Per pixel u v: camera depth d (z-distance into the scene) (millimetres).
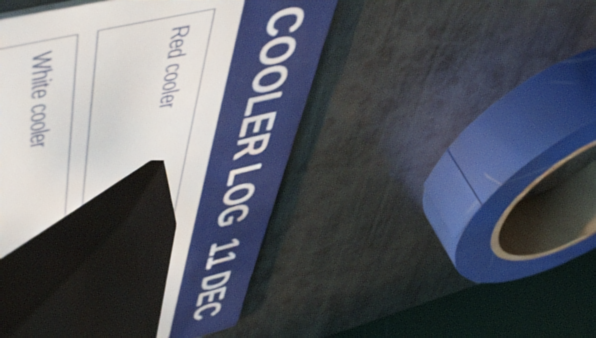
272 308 450
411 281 488
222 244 387
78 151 311
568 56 390
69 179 319
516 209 466
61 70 282
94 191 329
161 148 327
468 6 340
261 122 338
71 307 104
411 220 440
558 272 601
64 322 103
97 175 324
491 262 440
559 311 587
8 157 300
